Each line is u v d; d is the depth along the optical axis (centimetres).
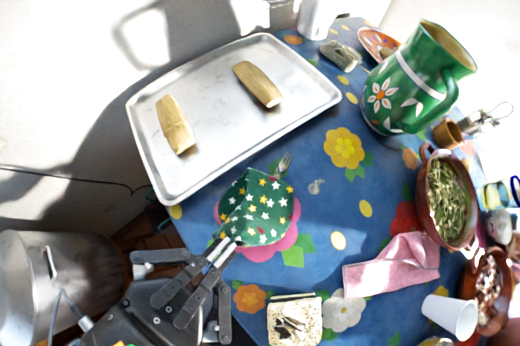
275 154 29.0
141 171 63.4
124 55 25.9
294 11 39.1
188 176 27.8
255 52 35.9
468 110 46.2
